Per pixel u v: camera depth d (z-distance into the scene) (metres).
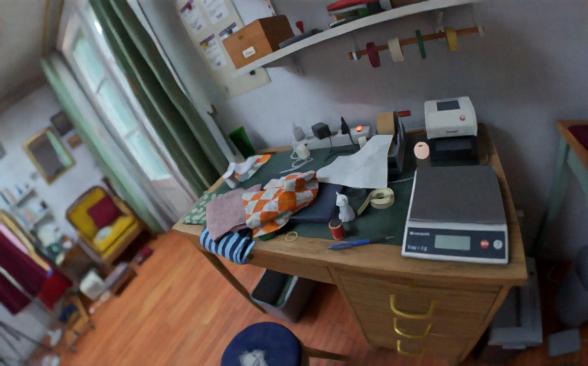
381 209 0.511
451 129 0.474
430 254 0.354
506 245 0.279
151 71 0.907
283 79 0.876
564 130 0.374
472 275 0.297
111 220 2.444
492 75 0.494
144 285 1.929
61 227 2.225
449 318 0.430
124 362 1.243
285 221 0.590
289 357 0.552
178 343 1.269
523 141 0.541
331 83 0.796
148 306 1.667
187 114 0.969
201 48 0.935
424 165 0.559
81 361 1.340
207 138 1.047
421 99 0.671
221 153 1.109
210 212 0.704
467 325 0.415
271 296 1.245
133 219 2.374
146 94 0.970
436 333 0.503
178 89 0.931
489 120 0.579
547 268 0.660
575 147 0.326
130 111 1.570
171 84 0.905
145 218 2.540
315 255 0.490
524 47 0.385
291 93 0.903
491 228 0.308
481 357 0.548
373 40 0.626
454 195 0.391
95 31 1.200
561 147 0.420
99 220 2.377
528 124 0.501
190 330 1.330
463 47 0.497
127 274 2.014
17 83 1.592
